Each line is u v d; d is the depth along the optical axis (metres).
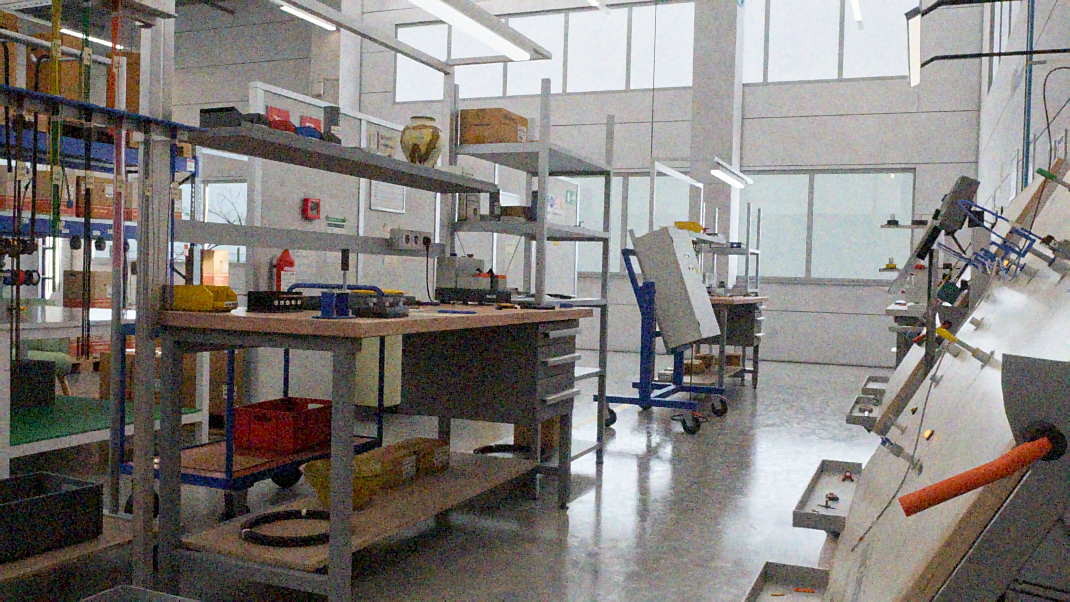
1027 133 5.133
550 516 3.836
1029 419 0.675
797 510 1.688
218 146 2.779
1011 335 1.165
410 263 6.950
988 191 9.096
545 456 4.366
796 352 11.786
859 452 5.511
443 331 3.695
